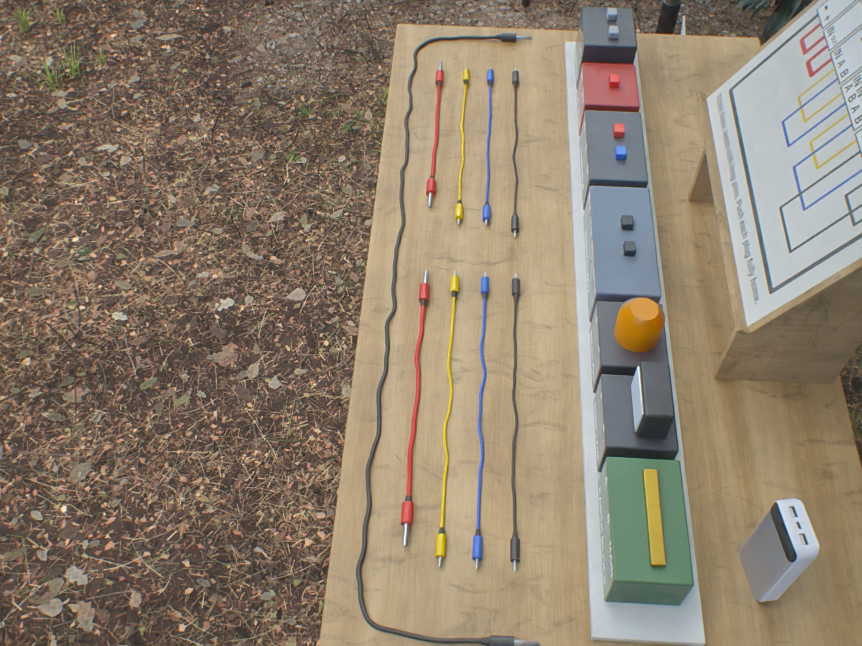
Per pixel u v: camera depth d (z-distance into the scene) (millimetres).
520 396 1245
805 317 1138
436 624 1064
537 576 1098
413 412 1223
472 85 1617
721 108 1304
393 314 1319
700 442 1206
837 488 1168
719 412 1232
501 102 1592
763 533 1036
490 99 1590
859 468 1185
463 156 1508
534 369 1270
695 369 1272
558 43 1687
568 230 1420
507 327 1312
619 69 1518
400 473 1176
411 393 1246
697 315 1327
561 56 1666
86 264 2358
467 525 1136
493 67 1646
